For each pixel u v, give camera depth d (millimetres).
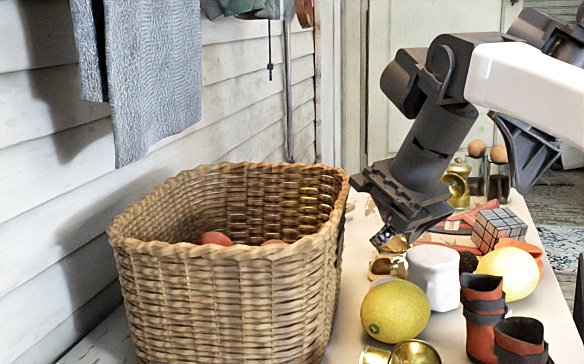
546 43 858
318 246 642
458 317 817
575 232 2963
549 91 528
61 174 744
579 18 814
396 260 914
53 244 734
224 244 884
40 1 702
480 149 1320
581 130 504
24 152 683
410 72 701
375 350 625
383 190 701
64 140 754
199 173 929
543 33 854
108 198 855
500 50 573
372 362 611
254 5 971
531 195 3599
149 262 633
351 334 781
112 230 655
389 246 1046
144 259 627
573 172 4080
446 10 3280
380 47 3262
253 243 969
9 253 662
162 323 652
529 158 866
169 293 635
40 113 702
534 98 543
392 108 3369
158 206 820
